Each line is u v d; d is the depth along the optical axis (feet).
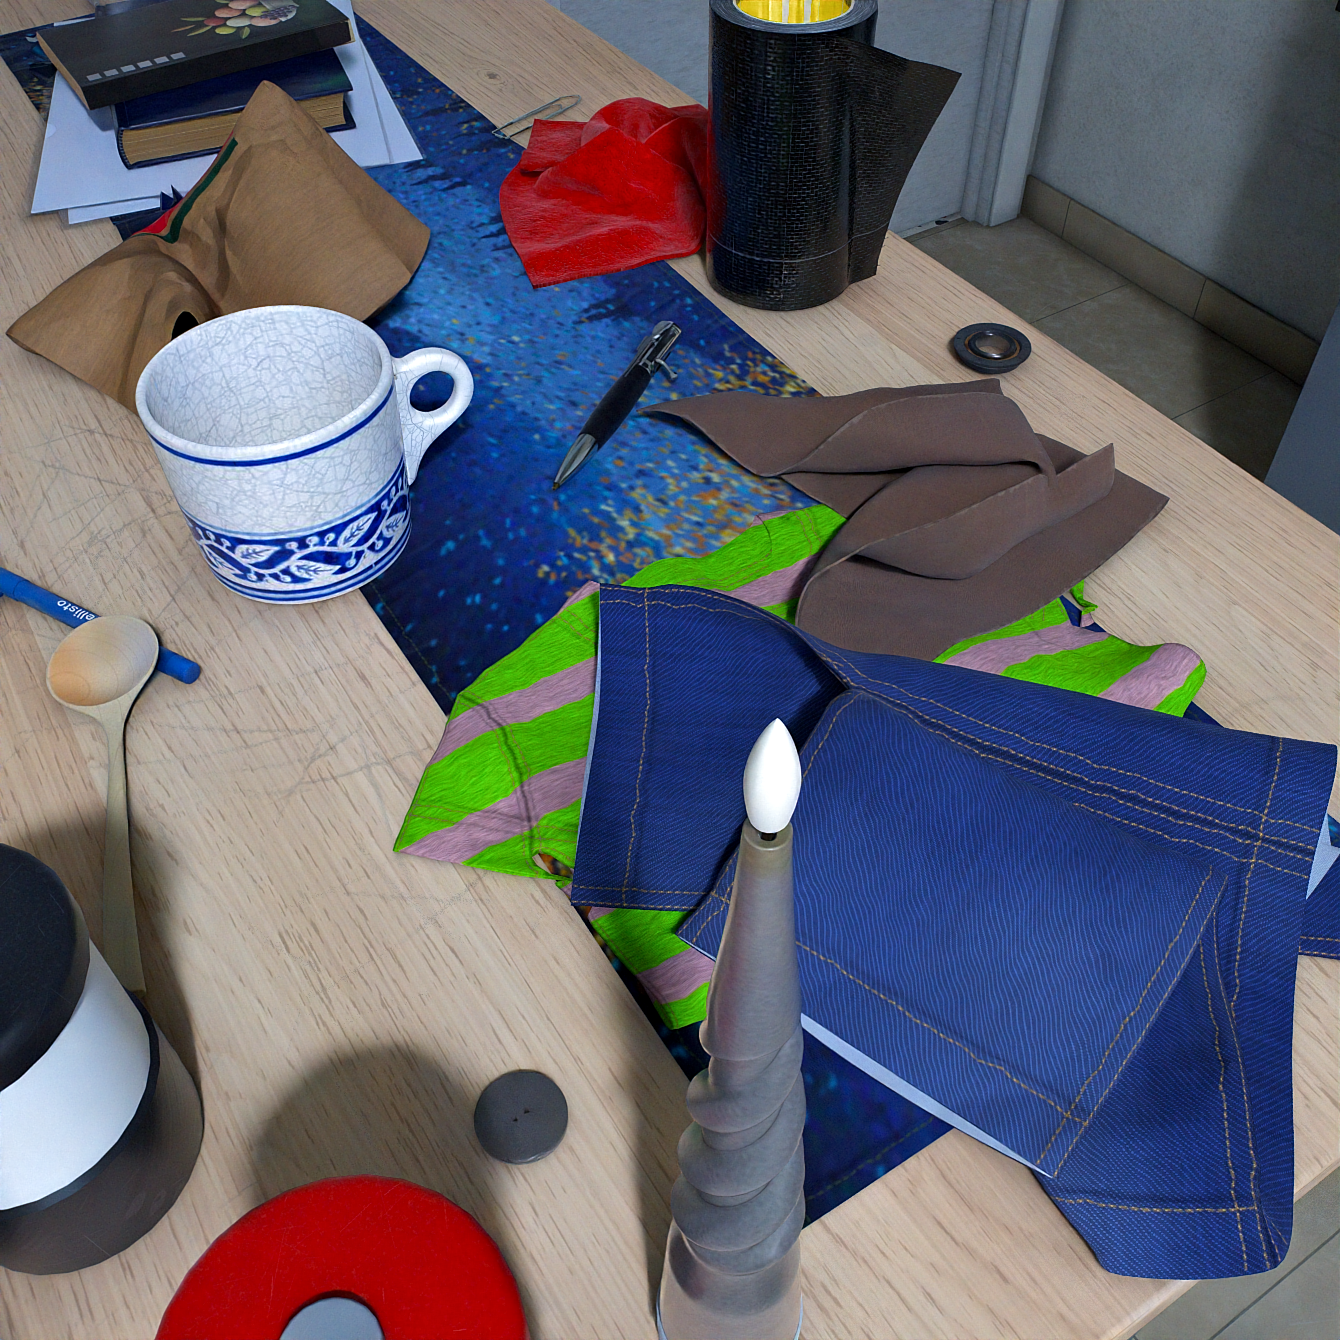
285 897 1.430
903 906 1.329
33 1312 1.139
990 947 1.304
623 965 1.366
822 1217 1.191
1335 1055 1.289
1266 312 7.015
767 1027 0.664
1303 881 1.375
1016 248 7.982
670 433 1.974
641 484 1.893
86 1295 1.149
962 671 1.506
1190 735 1.436
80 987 0.986
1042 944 1.294
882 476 1.887
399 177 2.536
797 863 1.358
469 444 1.962
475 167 2.559
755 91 1.931
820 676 1.567
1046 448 1.914
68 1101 1.012
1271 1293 3.892
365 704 1.619
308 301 2.078
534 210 2.413
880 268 2.292
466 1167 1.226
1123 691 1.533
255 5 2.763
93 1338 1.125
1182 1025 1.261
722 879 1.371
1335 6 5.989
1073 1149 1.191
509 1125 1.241
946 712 1.475
